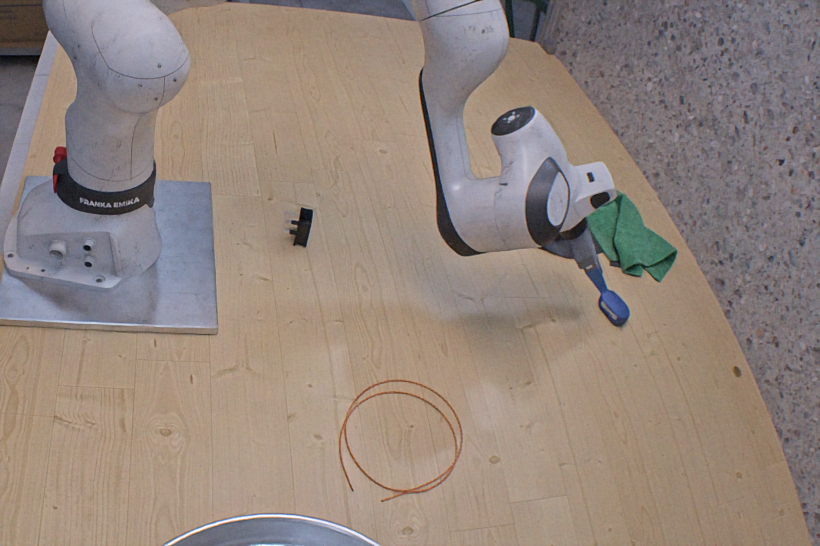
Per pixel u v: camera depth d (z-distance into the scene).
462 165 0.810
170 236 0.991
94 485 0.731
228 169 1.127
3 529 0.689
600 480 0.696
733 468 0.669
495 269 0.969
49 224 0.892
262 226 1.030
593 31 1.329
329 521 0.655
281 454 0.758
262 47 1.437
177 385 0.828
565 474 0.709
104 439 0.773
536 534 0.656
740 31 0.797
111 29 0.655
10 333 0.882
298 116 1.246
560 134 1.255
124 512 0.708
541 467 0.721
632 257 0.948
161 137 1.188
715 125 0.910
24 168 1.124
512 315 0.902
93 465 0.749
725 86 0.867
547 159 0.722
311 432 0.778
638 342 0.854
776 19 0.689
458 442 0.758
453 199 0.805
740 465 0.669
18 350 0.863
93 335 0.882
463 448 0.751
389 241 1.010
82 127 0.779
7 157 2.347
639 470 0.697
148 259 0.940
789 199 0.707
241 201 1.070
